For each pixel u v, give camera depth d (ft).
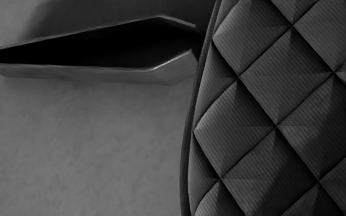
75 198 1.073
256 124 0.839
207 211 0.842
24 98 1.197
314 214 0.768
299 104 0.818
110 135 1.075
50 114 1.154
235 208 0.820
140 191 1.015
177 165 0.996
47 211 1.094
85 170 1.080
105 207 1.039
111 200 1.037
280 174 0.803
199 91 0.917
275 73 0.847
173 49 1.063
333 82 0.804
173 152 1.006
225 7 0.925
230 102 0.867
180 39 1.062
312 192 0.777
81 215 1.057
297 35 0.847
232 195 0.827
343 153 0.772
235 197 0.824
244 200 0.817
